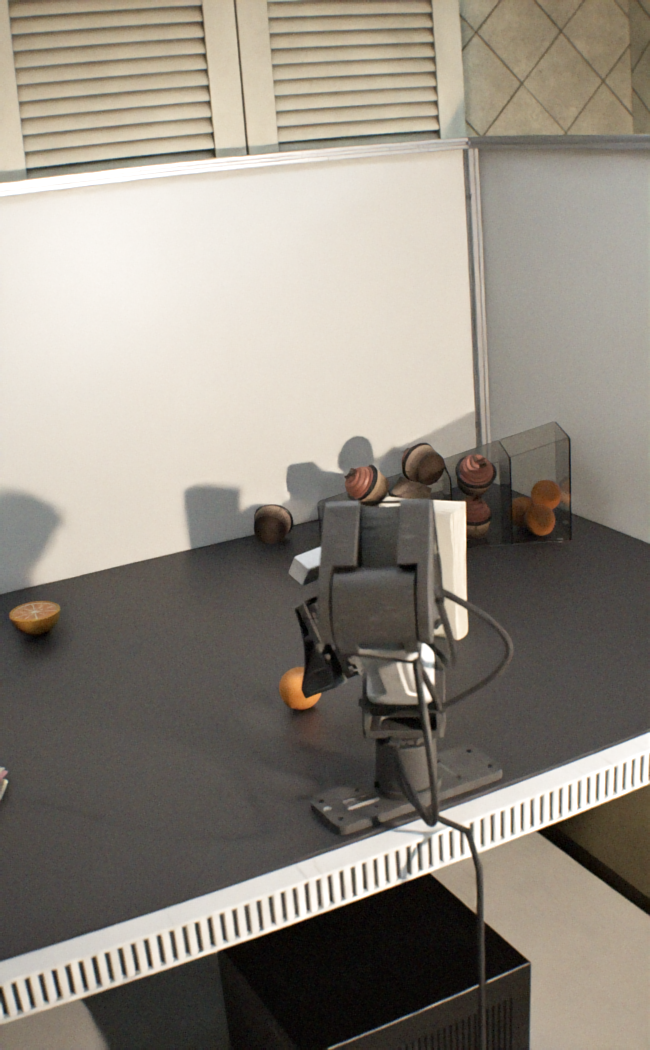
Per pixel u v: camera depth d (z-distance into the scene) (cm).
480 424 221.9
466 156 207.5
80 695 154.0
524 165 196.4
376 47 204.4
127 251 185.7
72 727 145.7
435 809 104.8
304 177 195.8
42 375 184.7
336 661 136.1
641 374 182.5
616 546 189.3
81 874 115.9
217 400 199.0
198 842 120.1
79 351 186.4
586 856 258.8
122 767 135.6
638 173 172.8
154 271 188.5
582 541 192.7
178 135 194.3
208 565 195.7
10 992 101.8
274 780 130.6
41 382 184.9
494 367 217.4
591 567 181.8
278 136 200.6
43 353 183.8
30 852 120.1
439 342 215.5
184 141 194.4
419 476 192.8
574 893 215.1
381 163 201.4
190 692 152.6
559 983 192.2
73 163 188.2
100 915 109.4
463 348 218.2
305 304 201.8
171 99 191.0
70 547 193.9
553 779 126.5
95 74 184.8
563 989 190.7
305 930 174.6
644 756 130.4
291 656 160.5
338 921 176.1
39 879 115.5
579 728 135.8
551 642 158.0
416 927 173.2
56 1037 188.5
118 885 113.8
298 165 194.8
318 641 134.8
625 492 192.0
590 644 156.4
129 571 195.8
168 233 187.9
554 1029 181.9
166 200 186.4
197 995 196.9
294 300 200.7
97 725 145.8
